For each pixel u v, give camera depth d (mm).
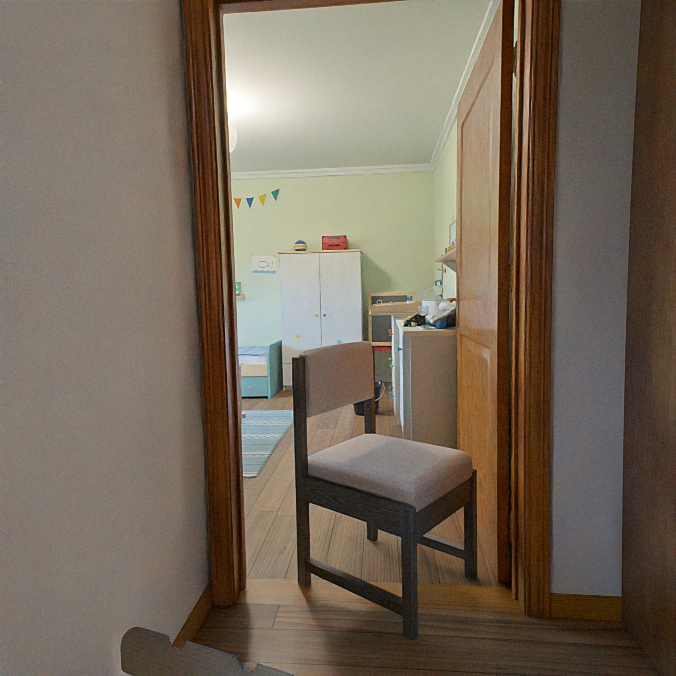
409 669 1462
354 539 2220
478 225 2116
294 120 4314
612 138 1545
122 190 1226
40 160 938
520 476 1697
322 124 4428
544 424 1623
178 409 1534
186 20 1605
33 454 906
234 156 5367
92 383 1086
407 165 5847
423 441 2862
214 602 1774
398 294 5773
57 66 997
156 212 1407
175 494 1507
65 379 996
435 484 1651
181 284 1571
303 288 5582
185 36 1609
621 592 1666
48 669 949
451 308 2841
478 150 2105
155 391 1381
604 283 1584
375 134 4736
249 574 1966
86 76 1092
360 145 5068
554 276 1595
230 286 1761
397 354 4065
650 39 1439
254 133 4632
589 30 1524
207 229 1661
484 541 2087
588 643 1562
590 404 1621
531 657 1504
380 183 5946
